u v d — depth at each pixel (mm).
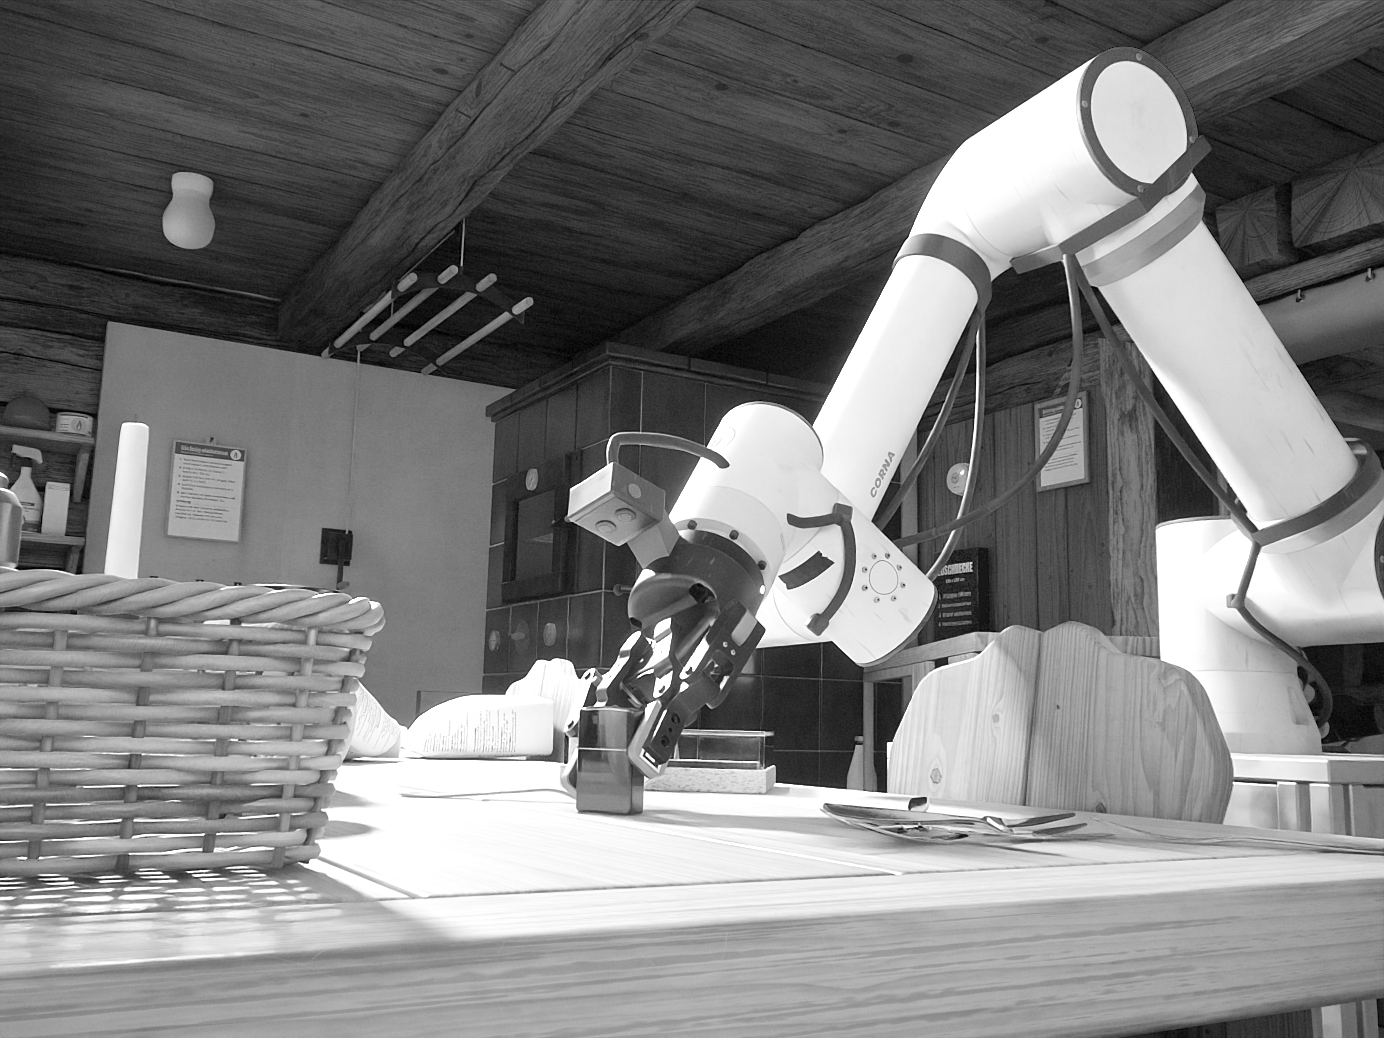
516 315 3501
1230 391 977
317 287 3787
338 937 273
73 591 336
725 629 676
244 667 361
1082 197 938
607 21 2236
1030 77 2676
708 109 2844
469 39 2583
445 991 269
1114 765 816
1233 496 5916
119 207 3485
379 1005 262
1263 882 421
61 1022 232
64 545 3641
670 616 742
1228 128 2878
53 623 334
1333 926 427
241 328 4150
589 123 2935
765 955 311
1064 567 3625
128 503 873
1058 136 923
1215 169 3086
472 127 2704
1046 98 945
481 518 4440
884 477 990
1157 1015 379
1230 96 2448
